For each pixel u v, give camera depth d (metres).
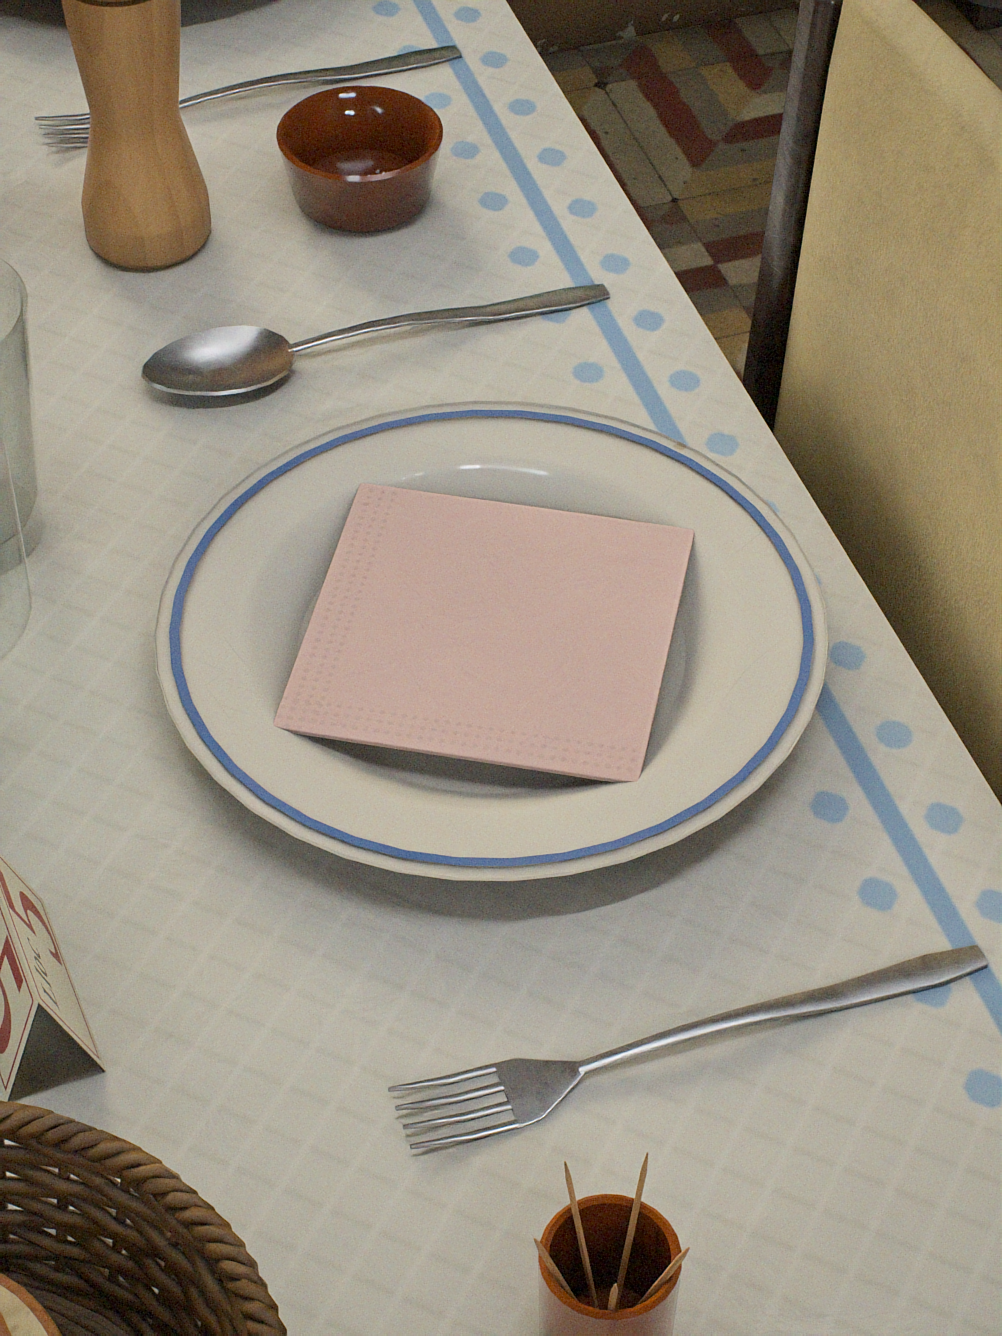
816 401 1.040
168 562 0.975
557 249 1.110
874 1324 0.754
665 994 0.836
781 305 1.070
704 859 0.876
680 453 0.986
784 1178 0.788
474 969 0.843
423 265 1.102
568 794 0.876
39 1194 0.741
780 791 0.897
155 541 0.983
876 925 0.856
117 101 1.043
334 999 0.834
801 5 0.986
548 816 0.863
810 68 0.992
